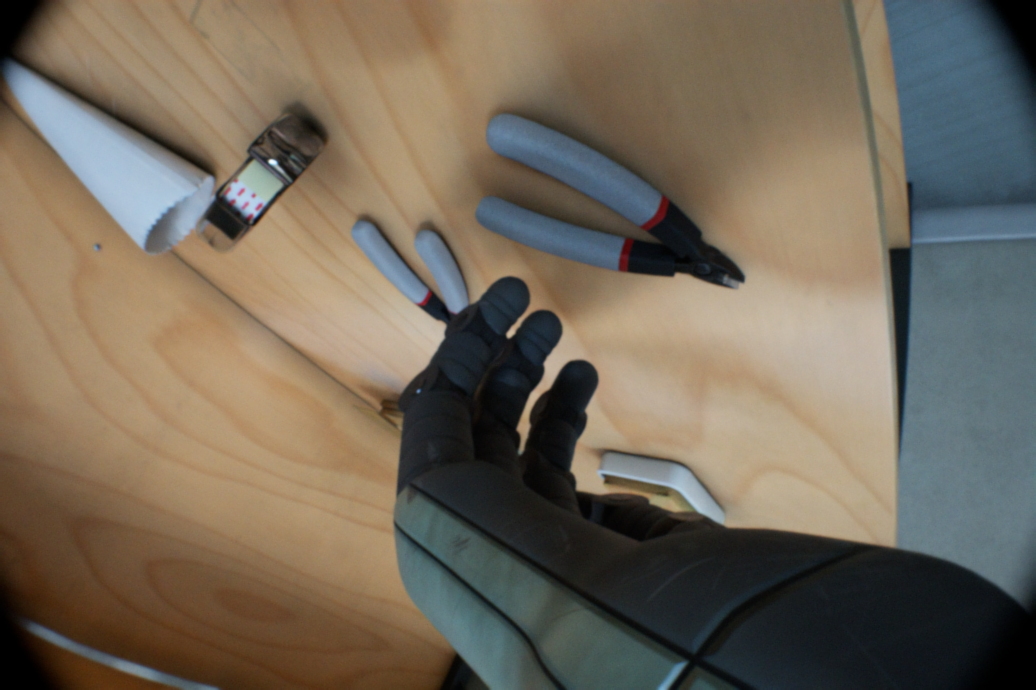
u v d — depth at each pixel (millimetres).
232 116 292
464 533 91
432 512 100
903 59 831
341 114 251
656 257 228
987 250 919
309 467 717
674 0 144
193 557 597
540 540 81
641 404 380
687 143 184
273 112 272
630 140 194
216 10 222
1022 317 808
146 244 393
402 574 105
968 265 927
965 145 893
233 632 631
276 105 266
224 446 629
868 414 269
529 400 474
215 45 244
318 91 243
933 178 983
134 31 258
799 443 328
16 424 458
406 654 849
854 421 281
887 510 352
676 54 158
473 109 214
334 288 449
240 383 643
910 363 890
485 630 75
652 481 442
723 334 269
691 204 207
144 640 548
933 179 984
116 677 481
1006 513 665
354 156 276
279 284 504
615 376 361
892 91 720
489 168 240
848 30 130
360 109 242
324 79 235
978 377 803
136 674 566
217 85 272
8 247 449
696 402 342
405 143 250
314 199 334
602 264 239
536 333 209
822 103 149
